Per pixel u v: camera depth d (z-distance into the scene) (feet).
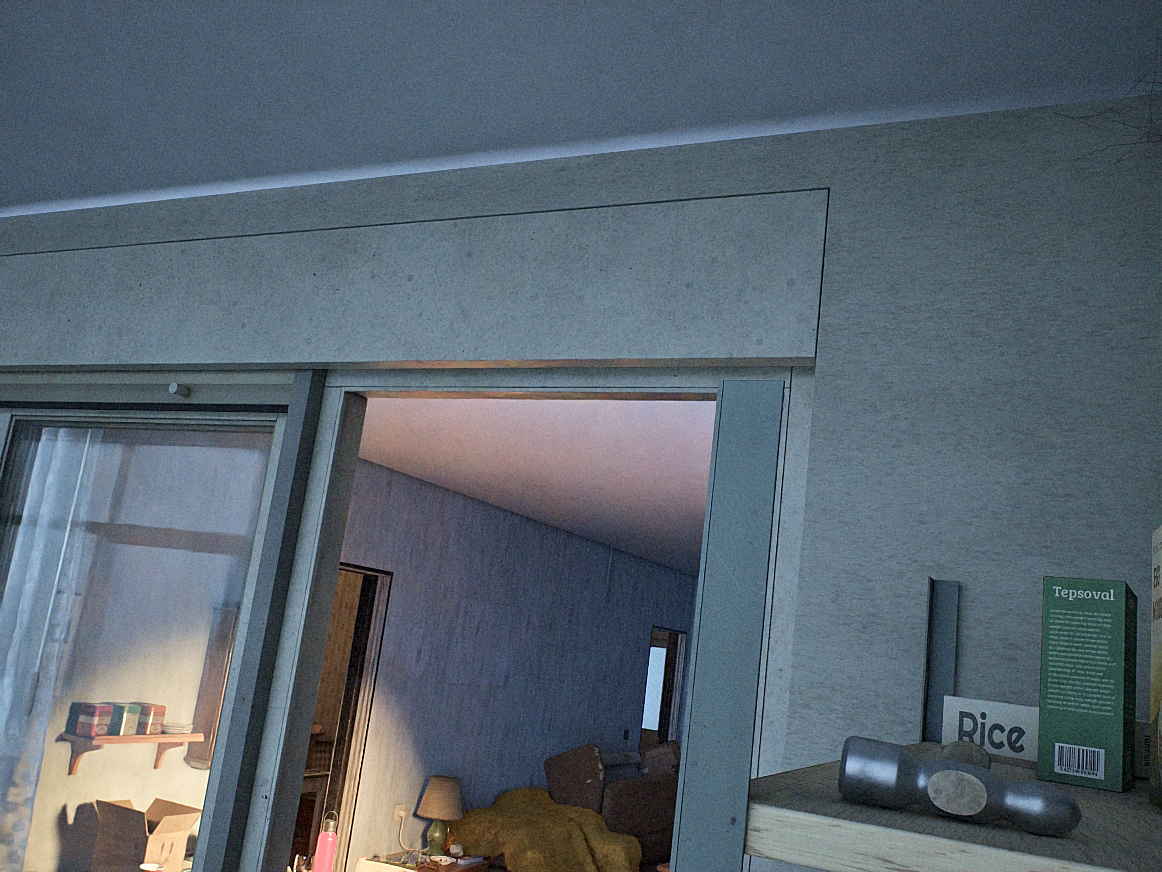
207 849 5.517
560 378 5.424
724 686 1.503
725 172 4.976
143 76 5.116
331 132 5.457
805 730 4.214
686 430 12.186
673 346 4.880
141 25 4.658
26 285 7.084
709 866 1.453
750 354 4.705
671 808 24.174
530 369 5.516
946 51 4.110
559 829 19.816
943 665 3.997
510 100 4.903
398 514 18.331
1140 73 4.094
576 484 17.260
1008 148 4.420
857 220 4.634
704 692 1.514
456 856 18.457
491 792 21.531
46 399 7.016
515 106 4.953
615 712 27.291
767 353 4.671
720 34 4.185
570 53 4.452
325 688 25.328
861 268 4.573
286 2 4.342
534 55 4.502
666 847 23.863
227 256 6.309
